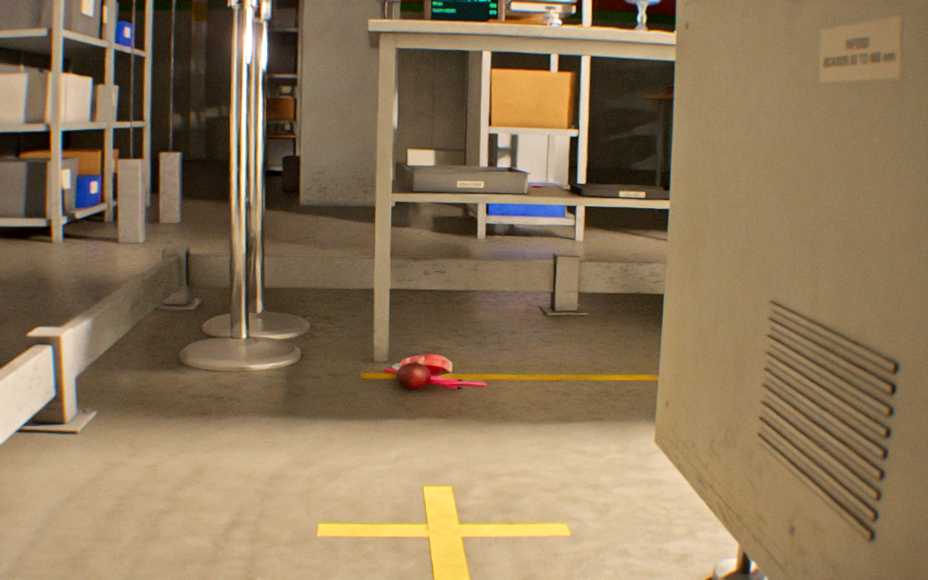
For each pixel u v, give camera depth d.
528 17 6.125
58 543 1.456
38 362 1.895
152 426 2.068
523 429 2.141
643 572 1.445
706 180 1.242
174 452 1.912
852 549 0.810
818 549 0.880
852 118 0.830
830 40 0.867
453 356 2.793
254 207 2.991
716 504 1.191
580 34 2.552
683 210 1.341
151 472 1.795
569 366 2.711
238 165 2.603
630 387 2.506
